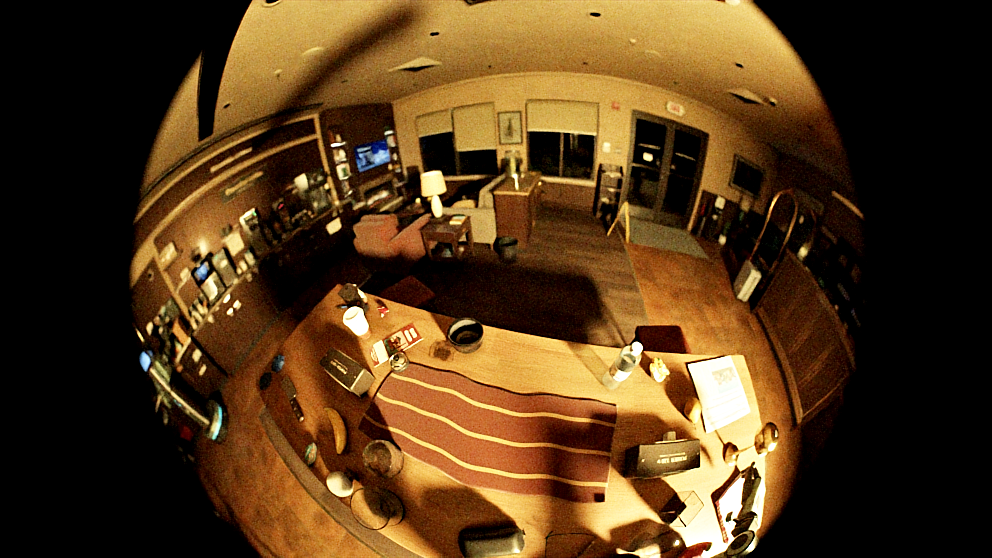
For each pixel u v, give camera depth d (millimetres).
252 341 1461
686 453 263
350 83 1635
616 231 3307
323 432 406
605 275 2394
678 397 452
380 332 764
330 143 2556
